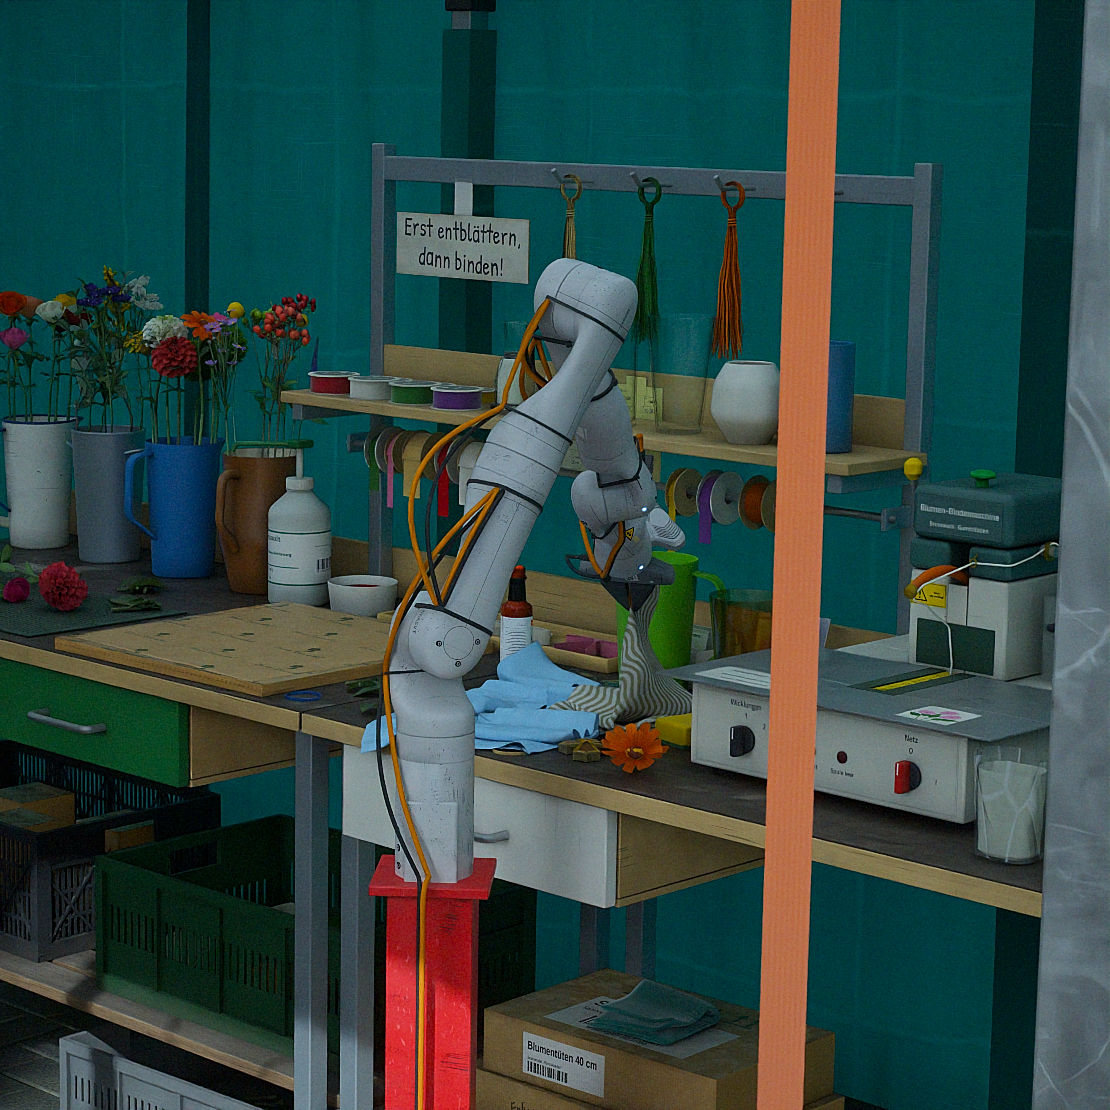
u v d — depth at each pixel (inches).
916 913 171.36
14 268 227.80
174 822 191.84
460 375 178.96
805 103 35.38
